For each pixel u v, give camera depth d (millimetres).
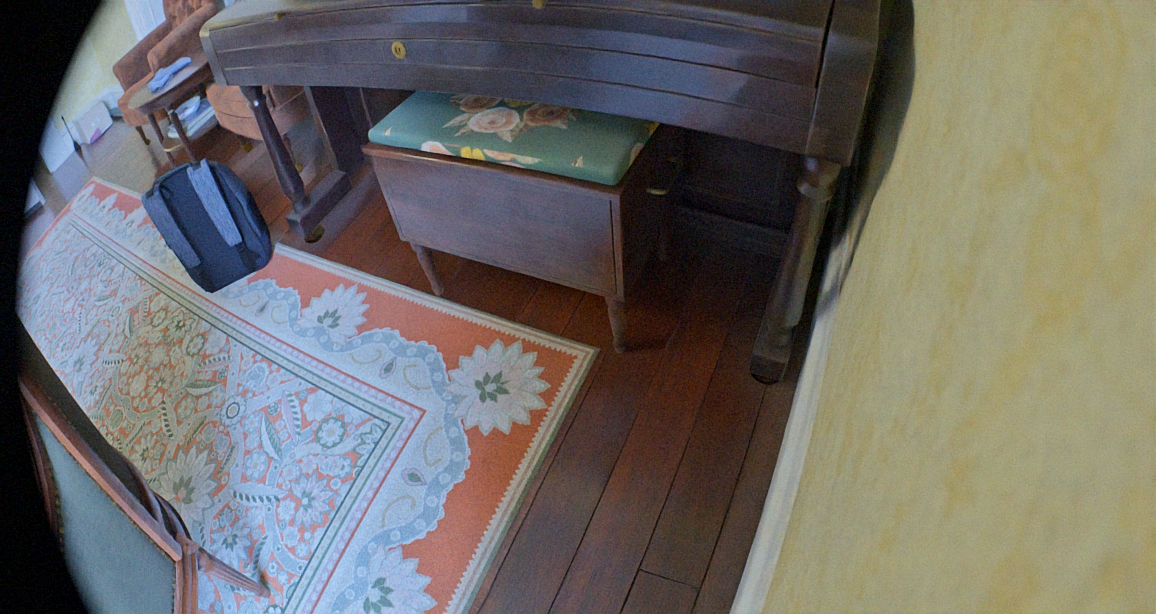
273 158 1258
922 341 356
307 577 889
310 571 898
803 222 869
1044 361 167
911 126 591
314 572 898
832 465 572
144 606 459
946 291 325
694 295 1360
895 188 634
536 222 998
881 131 916
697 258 1439
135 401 1113
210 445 1055
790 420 1066
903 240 515
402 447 1091
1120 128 128
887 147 789
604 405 1170
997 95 274
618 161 874
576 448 1107
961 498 208
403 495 1022
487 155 915
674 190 1214
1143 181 113
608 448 1108
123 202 1775
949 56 423
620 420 1148
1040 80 205
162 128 2242
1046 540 128
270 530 942
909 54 695
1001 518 164
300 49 856
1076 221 159
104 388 1130
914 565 233
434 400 1165
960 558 186
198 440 1060
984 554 166
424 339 1270
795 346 1263
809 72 619
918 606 207
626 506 1030
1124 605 79
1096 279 139
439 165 958
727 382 1205
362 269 1427
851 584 329
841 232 1202
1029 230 205
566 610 899
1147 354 102
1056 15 182
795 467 835
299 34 820
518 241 1057
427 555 946
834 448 595
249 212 1309
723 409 1163
